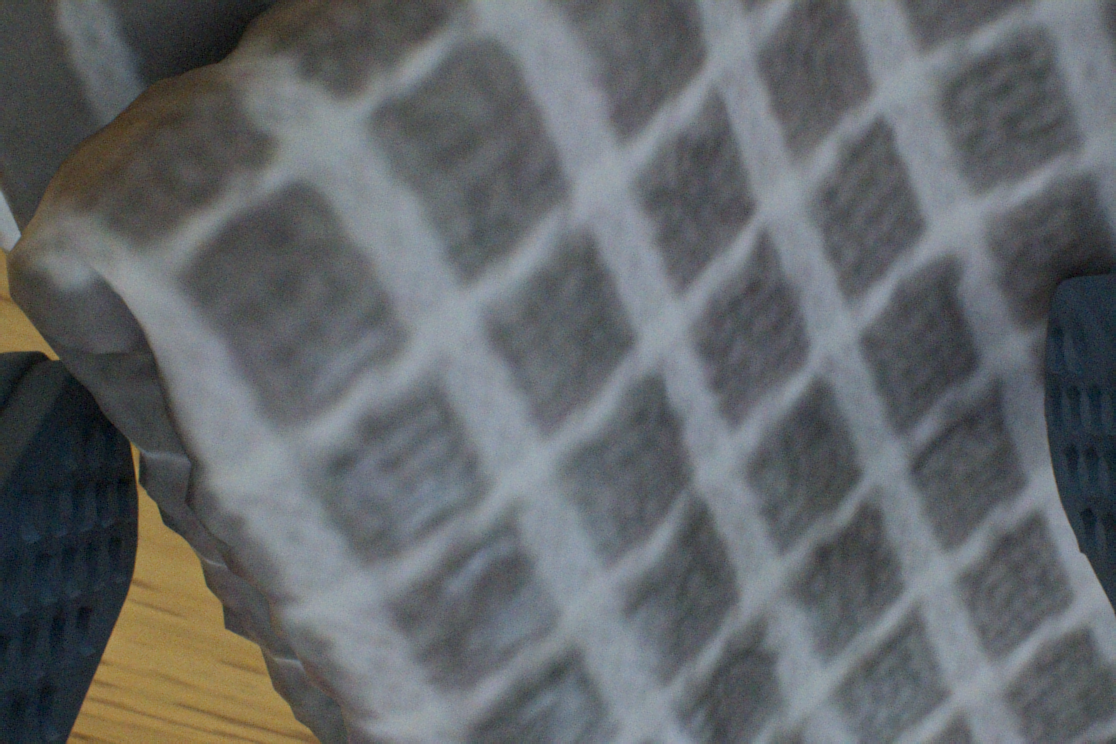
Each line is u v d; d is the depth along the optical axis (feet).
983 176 0.366
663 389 0.321
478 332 0.287
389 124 0.267
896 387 0.370
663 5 0.290
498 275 0.286
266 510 0.282
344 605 0.300
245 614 0.341
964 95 0.354
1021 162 0.367
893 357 0.367
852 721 0.395
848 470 0.369
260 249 0.261
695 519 0.337
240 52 0.280
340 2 0.275
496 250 0.284
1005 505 0.401
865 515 0.375
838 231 0.348
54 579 0.333
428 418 0.284
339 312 0.267
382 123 0.268
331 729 0.373
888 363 0.367
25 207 0.335
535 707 0.328
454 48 0.272
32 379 0.361
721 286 0.326
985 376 0.385
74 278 0.268
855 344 0.361
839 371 0.360
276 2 0.307
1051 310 0.376
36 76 0.320
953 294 0.373
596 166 0.293
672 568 0.336
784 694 0.380
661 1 0.289
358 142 0.269
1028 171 0.368
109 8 0.309
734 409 0.340
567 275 0.294
